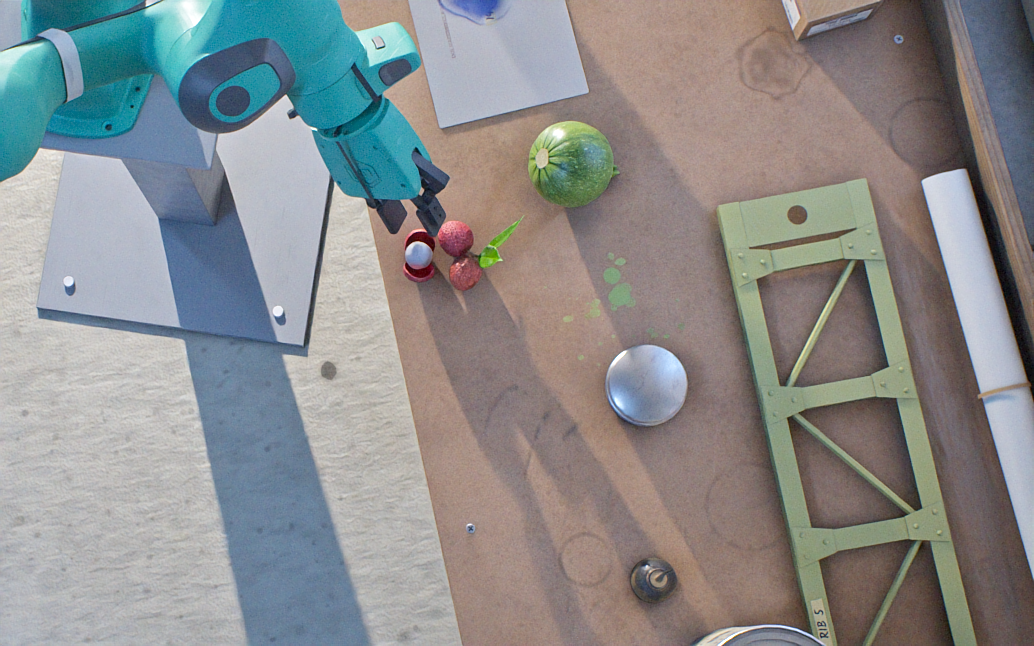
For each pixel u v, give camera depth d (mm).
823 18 1697
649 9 1766
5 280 2689
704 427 1687
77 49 1515
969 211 1656
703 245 1719
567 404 1702
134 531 2602
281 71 1461
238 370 2633
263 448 2609
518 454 1697
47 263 2675
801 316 1698
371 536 2572
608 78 1757
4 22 1926
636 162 1739
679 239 1722
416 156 1588
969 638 1616
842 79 1737
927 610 1639
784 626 1493
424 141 1761
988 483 1655
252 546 2584
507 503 1689
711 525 1669
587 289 1720
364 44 1533
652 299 1713
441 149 1758
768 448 1677
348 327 2631
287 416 2614
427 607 2547
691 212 1725
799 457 1674
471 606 1675
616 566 1670
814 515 1663
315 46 1466
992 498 1652
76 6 1754
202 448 2616
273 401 2620
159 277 2657
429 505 2573
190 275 2653
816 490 1667
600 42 1764
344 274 2646
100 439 2632
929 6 1718
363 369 2618
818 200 1701
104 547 2602
